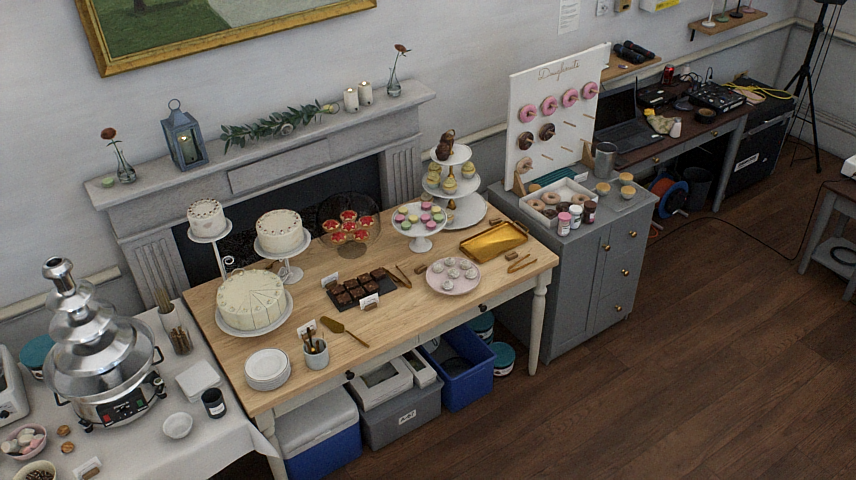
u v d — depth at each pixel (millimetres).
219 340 2587
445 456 3046
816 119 4954
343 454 2971
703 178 4422
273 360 2434
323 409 2850
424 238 2975
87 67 2372
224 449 2324
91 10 2260
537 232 3063
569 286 3147
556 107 2977
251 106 2809
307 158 2965
